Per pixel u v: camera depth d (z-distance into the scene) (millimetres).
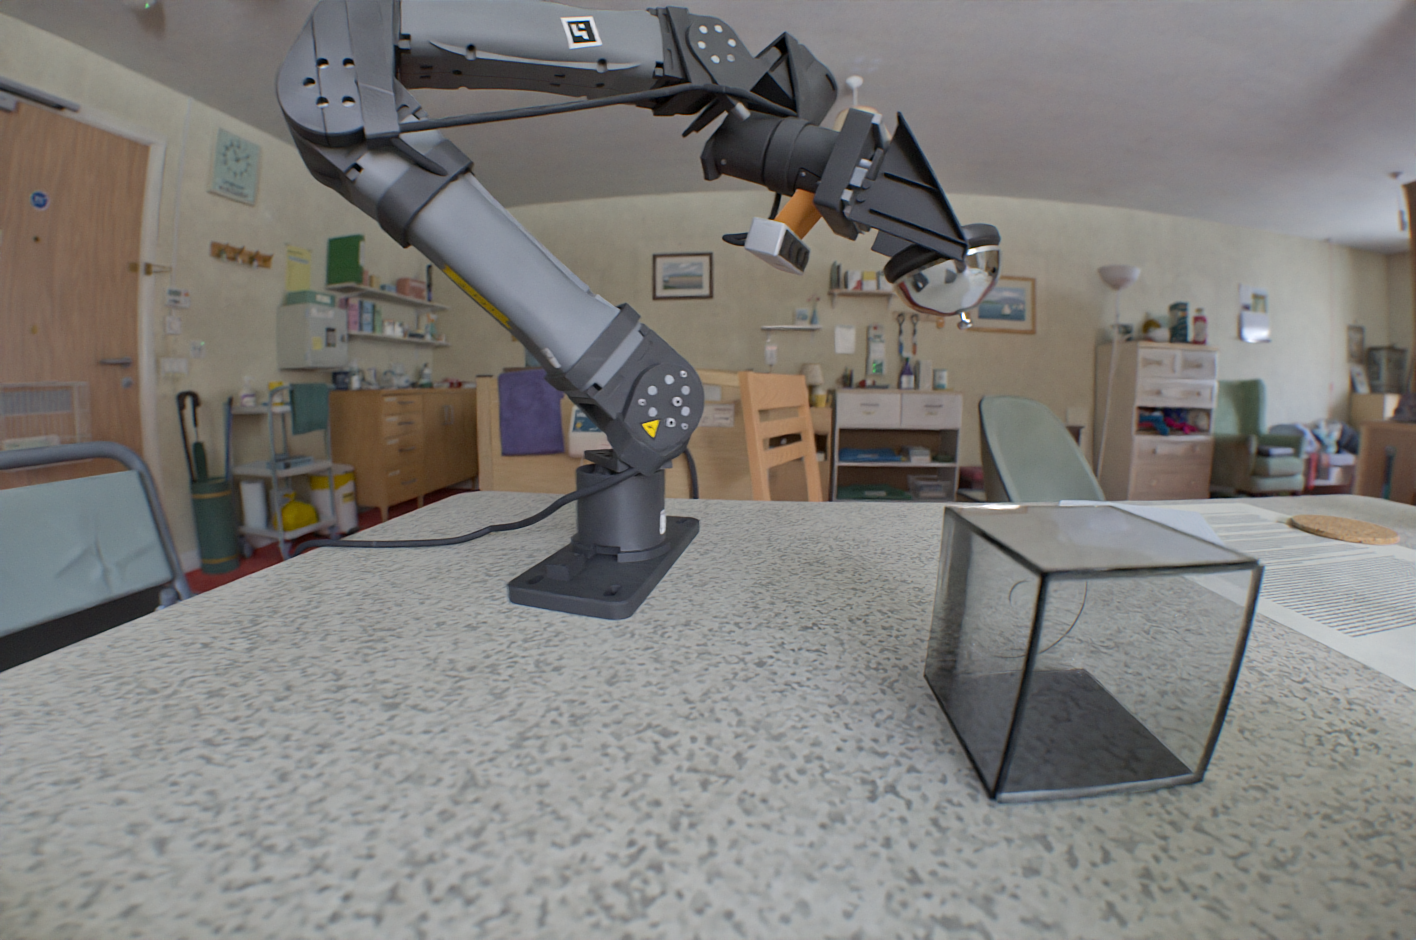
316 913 87
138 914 71
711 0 1636
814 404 3379
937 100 2197
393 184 249
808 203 359
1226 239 2997
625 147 2962
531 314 295
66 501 410
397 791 132
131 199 1665
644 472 309
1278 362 2985
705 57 315
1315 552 257
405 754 150
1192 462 2815
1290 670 142
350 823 117
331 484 2550
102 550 433
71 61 1260
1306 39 1044
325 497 2688
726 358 3829
